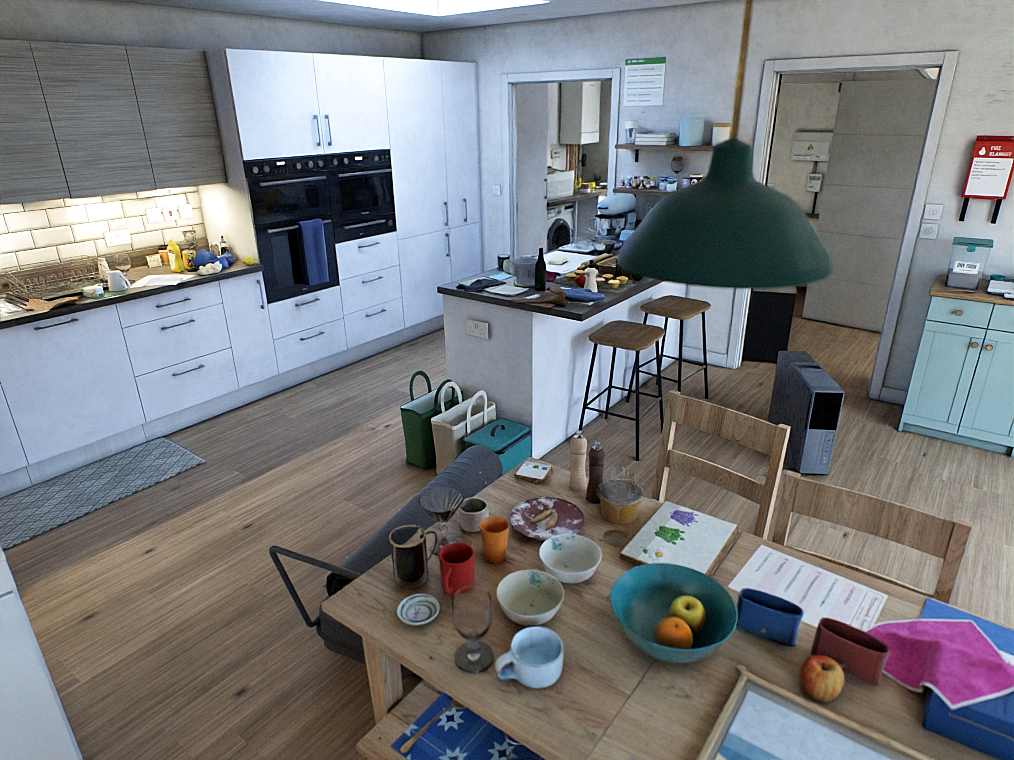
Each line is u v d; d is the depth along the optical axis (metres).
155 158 3.696
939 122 3.604
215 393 4.091
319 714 2.118
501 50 5.120
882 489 3.285
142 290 3.582
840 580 1.565
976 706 1.135
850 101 5.123
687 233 1.004
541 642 1.365
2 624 1.490
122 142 3.543
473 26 5.180
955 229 3.728
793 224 0.996
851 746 1.154
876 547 2.861
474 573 1.611
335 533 3.018
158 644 2.407
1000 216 3.587
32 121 3.204
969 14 3.397
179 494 3.347
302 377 4.683
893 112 4.951
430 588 1.563
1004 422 3.506
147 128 3.627
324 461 3.636
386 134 4.715
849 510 1.707
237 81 3.758
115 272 3.542
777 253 0.971
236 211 4.116
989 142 3.478
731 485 2.197
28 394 3.269
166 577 2.752
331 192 4.445
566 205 6.939
